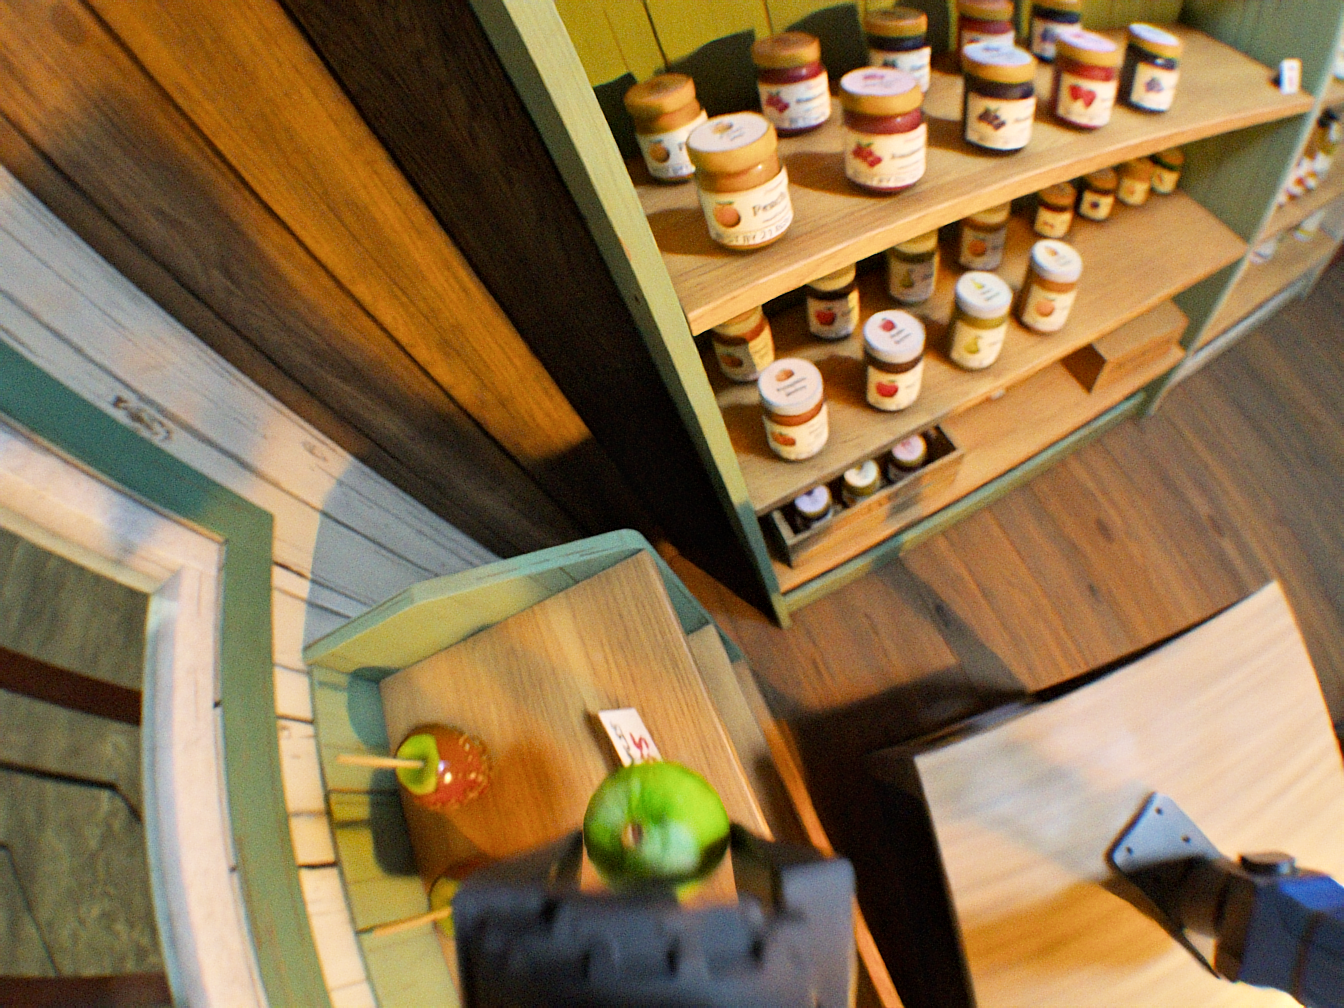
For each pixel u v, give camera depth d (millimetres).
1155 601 955
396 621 461
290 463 578
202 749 317
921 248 632
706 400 470
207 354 482
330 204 441
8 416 221
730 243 382
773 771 665
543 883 132
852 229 375
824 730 1106
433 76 381
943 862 330
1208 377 1088
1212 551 934
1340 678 658
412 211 489
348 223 467
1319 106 293
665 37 413
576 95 225
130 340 367
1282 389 975
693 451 1050
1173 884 244
